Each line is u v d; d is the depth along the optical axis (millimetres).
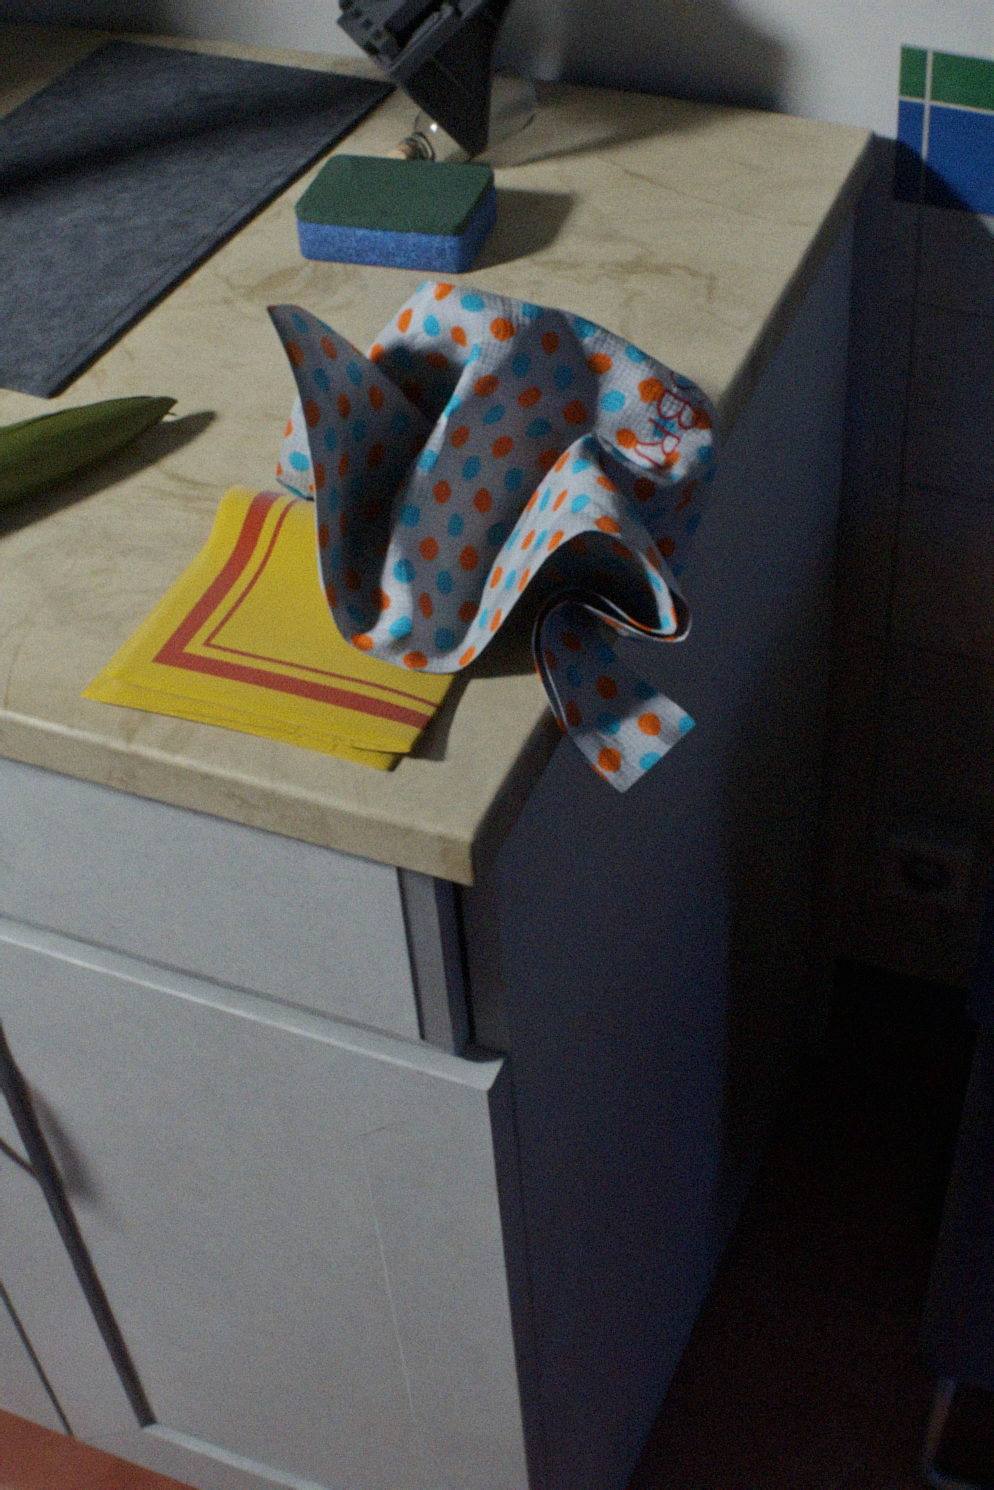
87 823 922
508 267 1086
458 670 856
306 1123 1041
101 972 1005
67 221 1146
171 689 853
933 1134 1748
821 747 1527
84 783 902
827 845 1630
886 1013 1736
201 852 902
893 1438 1545
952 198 1208
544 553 806
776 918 1518
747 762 1290
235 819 844
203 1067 1028
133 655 869
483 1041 955
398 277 1086
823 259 1120
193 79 1267
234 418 1001
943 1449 1534
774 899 1492
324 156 1189
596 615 848
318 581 896
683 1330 1586
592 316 1048
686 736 1123
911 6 1135
